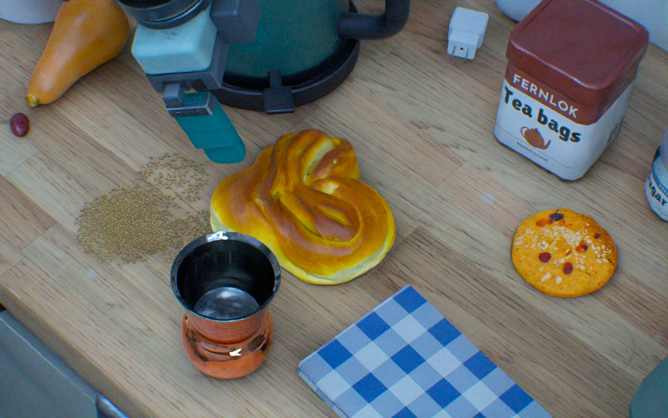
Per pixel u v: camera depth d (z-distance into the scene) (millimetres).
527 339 1139
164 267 1168
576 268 1162
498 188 1237
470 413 1072
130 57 1316
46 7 1324
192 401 1090
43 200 1206
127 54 1318
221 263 1081
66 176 1223
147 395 1091
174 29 932
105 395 1131
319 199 1155
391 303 1132
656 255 1198
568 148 1210
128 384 1096
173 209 1206
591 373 1121
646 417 930
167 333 1127
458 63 1330
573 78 1150
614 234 1211
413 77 1315
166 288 1155
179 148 1249
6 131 1252
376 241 1147
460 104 1297
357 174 1218
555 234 1181
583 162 1224
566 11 1201
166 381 1100
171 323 1134
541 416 1073
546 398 1105
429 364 1098
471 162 1254
